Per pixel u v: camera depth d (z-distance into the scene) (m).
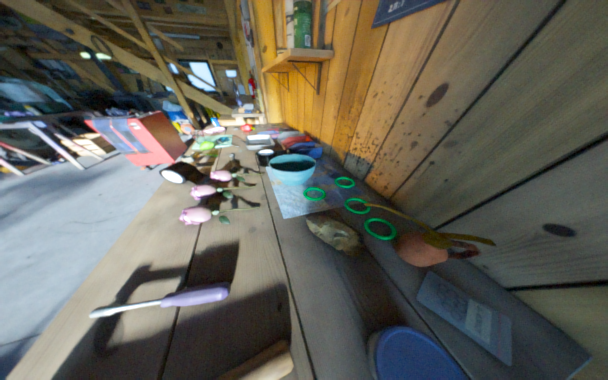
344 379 0.180
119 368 0.186
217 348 0.201
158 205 0.444
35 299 0.829
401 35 0.315
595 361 0.200
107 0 2.180
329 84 0.606
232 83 5.532
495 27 0.205
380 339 0.173
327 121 0.700
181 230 0.367
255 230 0.367
